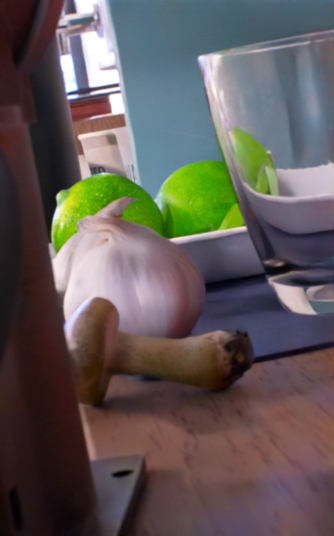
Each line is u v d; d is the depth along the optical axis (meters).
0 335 0.177
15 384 0.243
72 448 0.260
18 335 0.248
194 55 0.789
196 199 0.661
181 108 0.791
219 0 0.788
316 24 0.797
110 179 0.633
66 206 0.631
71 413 0.262
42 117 0.870
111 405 0.389
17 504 0.230
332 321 0.453
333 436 0.308
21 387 0.247
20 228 0.185
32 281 0.253
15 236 0.183
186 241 0.588
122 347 0.383
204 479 0.292
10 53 0.276
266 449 0.308
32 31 0.280
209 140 0.795
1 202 0.187
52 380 0.256
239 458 0.304
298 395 0.358
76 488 0.259
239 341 0.376
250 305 0.524
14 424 0.237
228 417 0.347
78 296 0.437
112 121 1.513
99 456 0.329
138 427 0.354
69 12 4.263
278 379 0.384
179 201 0.665
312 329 0.445
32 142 0.867
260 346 0.431
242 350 0.375
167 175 0.794
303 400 0.351
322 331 0.438
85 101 2.614
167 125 0.791
